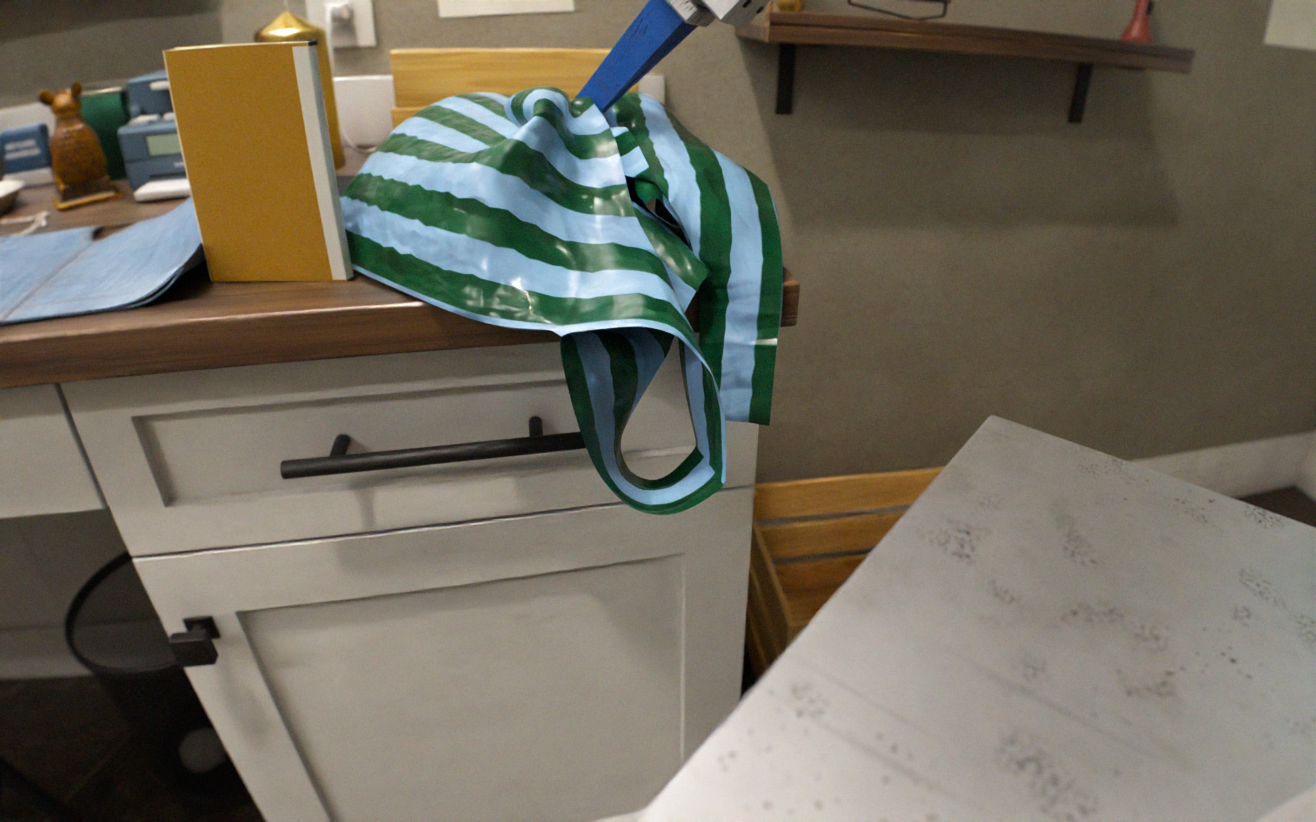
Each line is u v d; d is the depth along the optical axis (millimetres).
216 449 464
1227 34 1073
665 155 471
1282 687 206
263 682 552
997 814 171
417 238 415
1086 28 1009
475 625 592
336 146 705
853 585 240
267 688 556
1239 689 206
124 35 703
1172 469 1511
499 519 542
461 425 506
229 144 403
